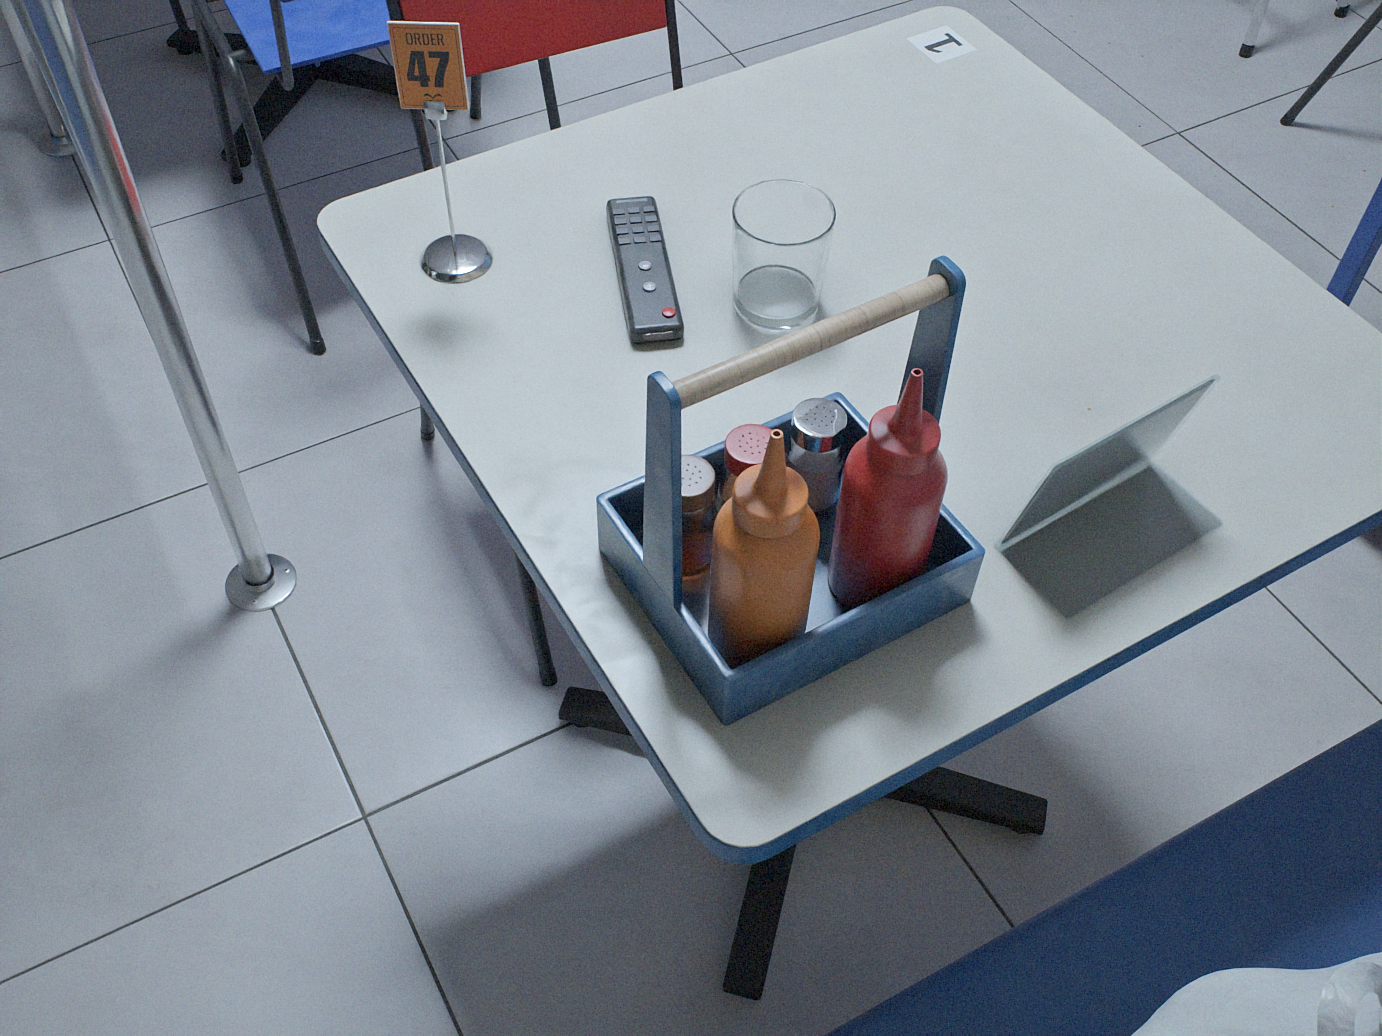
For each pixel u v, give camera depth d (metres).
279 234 2.029
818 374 1.078
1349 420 1.054
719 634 0.876
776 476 0.776
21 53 2.323
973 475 1.014
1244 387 1.075
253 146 1.953
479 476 1.007
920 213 1.204
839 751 0.868
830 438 0.919
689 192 1.218
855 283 1.145
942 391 0.866
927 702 0.891
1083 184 1.233
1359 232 1.695
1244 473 1.019
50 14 1.195
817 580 0.945
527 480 1.006
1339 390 1.075
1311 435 1.044
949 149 1.263
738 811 0.841
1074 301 1.135
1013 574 0.957
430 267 1.143
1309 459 1.029
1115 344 1.104
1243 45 2.684
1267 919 1.110
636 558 0.897
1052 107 1.307
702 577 0.945
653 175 1.233
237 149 2.415
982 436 1.039
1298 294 1.145
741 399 1.059
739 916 1.539
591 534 0.975
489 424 1.040
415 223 1.186
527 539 0.971
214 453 1.638
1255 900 1.120
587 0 1.637
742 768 0.859
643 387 1.066
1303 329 1.118
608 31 1.668
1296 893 1.124
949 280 0.806
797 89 1.319
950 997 1.067
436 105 1.040
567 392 1.062
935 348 0.847
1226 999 0.879
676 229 1.186
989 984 1.073
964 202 1.215
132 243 1.390
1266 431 1.046
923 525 0.855
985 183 1.232
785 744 0.871
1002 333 1.110
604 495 0.926
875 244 1.177
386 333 1.101
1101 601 0.944
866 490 0.839
